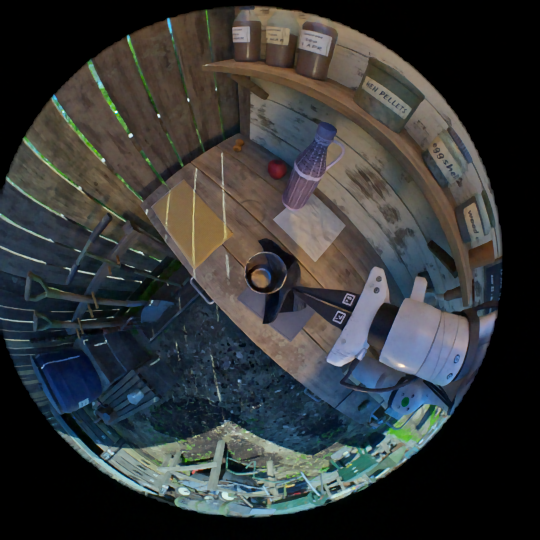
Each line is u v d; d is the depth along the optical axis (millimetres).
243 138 587
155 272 1217
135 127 323
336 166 396
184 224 512
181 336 1220
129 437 853
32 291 222
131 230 536
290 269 418
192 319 1248
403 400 137
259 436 1002
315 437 956
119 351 891
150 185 600
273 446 953
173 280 1260
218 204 526
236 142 552
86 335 632
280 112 366
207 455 897
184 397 1107
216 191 535
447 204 100
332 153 369
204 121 510
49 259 305
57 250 337
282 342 448
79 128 148
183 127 472
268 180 542
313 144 268
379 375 279
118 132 288
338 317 183
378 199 350
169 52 116
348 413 376
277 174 500
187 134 517
